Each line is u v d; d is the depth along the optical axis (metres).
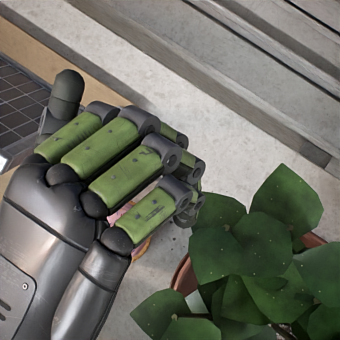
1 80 0.626
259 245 0.496
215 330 0.517
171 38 0.734
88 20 0.790
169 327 0.524
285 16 0.713
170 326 0.525
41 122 0.410
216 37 0.734
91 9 0.858
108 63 0.784
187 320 0.524
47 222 0.359
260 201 0.510
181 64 0.835
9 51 0.772
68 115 0.408
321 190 0.769
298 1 0.689
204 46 0.733
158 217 0.360
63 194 0.359
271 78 0.729
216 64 0.731
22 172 0.376
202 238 0.485
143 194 0.769
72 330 0.357
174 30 0.735
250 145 0.774
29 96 0.629
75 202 0.355
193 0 0.727
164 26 0.735
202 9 0.734
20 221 0.369
